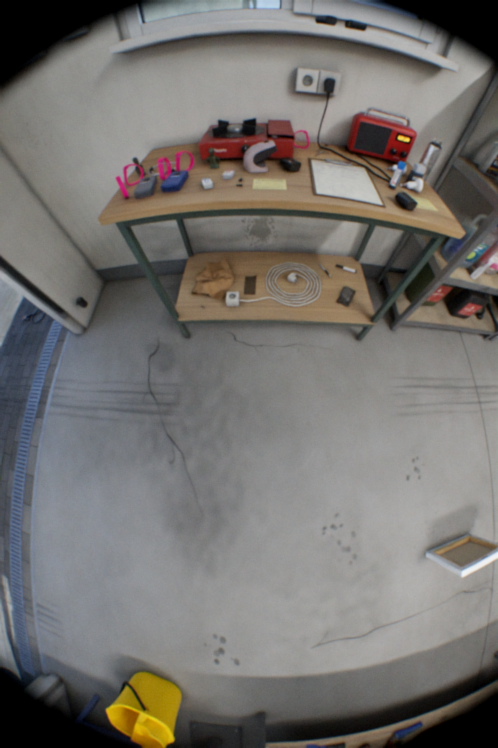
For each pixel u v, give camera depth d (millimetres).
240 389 1221
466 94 366
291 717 568
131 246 655
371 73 407
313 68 424
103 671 628
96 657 661
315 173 560
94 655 664
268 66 427
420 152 646
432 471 1056
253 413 1177
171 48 344
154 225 1099
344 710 570
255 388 1223
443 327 1269
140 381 1234
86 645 683
